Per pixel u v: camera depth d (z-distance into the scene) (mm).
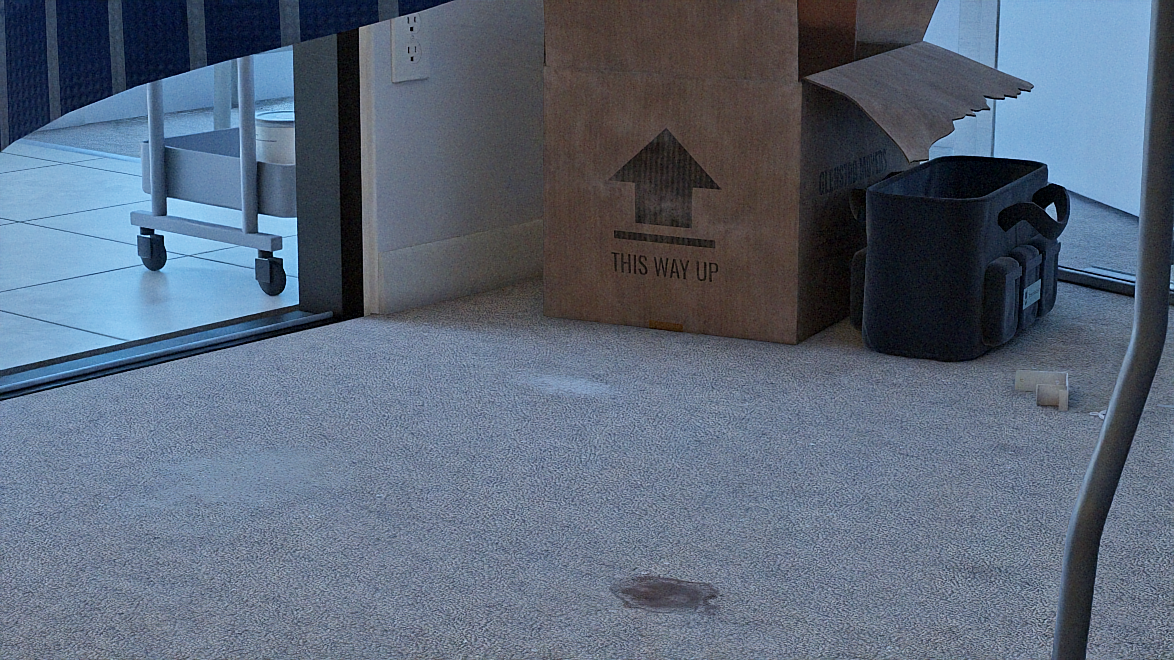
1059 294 3373
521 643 2034
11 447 2604
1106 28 3955
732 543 2295
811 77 3002
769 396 2826
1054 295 3196
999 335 2992
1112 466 1800
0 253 3616
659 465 2548
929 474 2520
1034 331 3153
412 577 2196
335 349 3041
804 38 3233
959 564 2238
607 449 2606
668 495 2444
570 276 3193
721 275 3088
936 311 2977
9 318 3199
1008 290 3000
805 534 2323
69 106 282
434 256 3291
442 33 3250
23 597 2140
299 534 2316
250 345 3060
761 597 2148
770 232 3048
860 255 3056
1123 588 2175
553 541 2299
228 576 2197
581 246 3173
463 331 3140
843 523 2357
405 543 2291
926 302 2981
